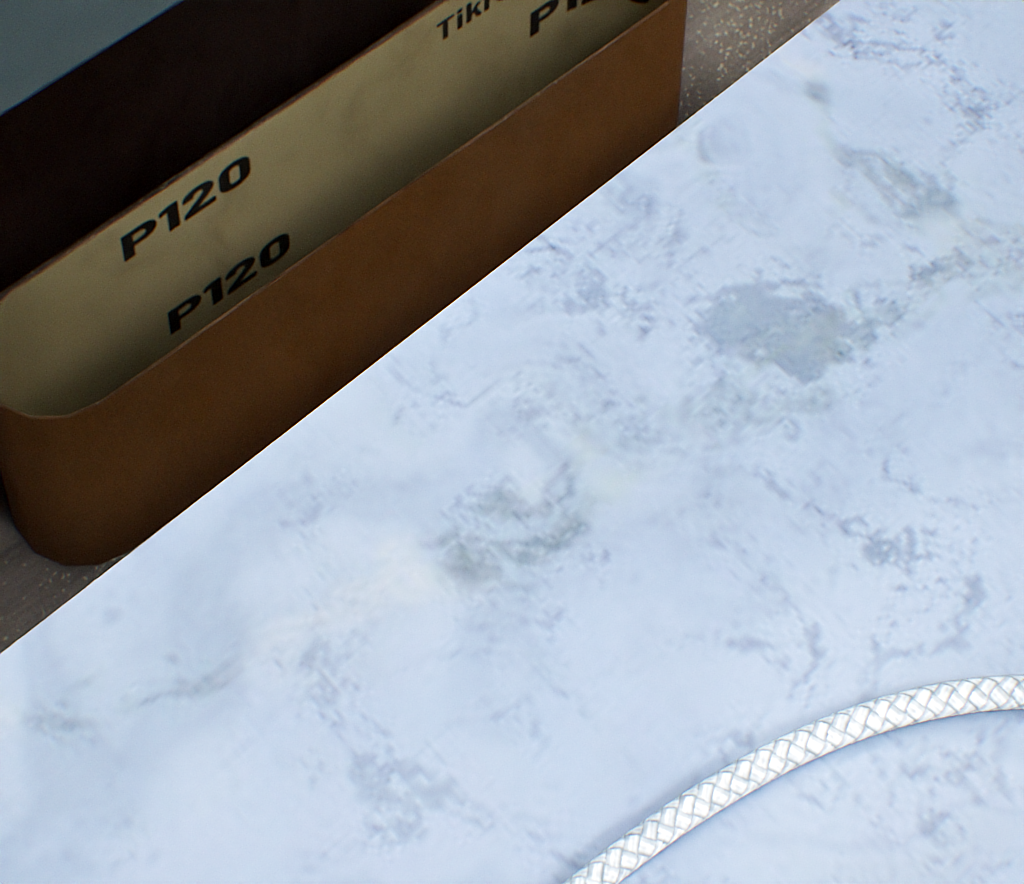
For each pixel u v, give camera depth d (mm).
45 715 364
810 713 365
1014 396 398
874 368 401
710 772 359
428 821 355
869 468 390
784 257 415
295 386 1123
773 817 355
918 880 349
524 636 372
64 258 1070
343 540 382
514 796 357
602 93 1164
